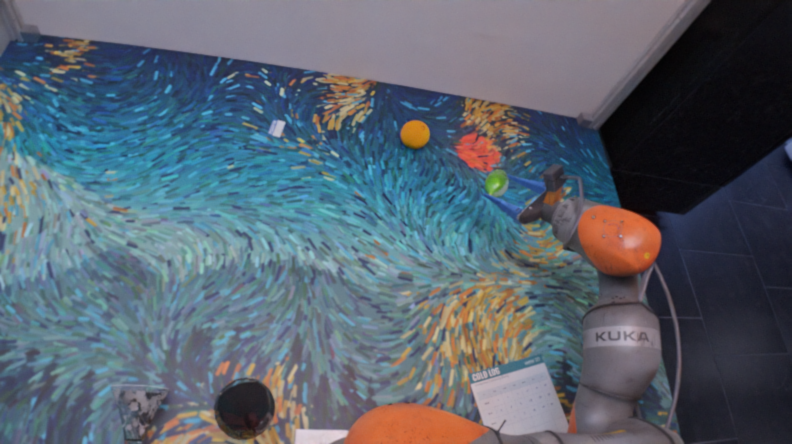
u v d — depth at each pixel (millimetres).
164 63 1309
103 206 1058
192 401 910
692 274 2435
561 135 1575
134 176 1115
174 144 1187
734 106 1761
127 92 1229
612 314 800
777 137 1936
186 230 1083
